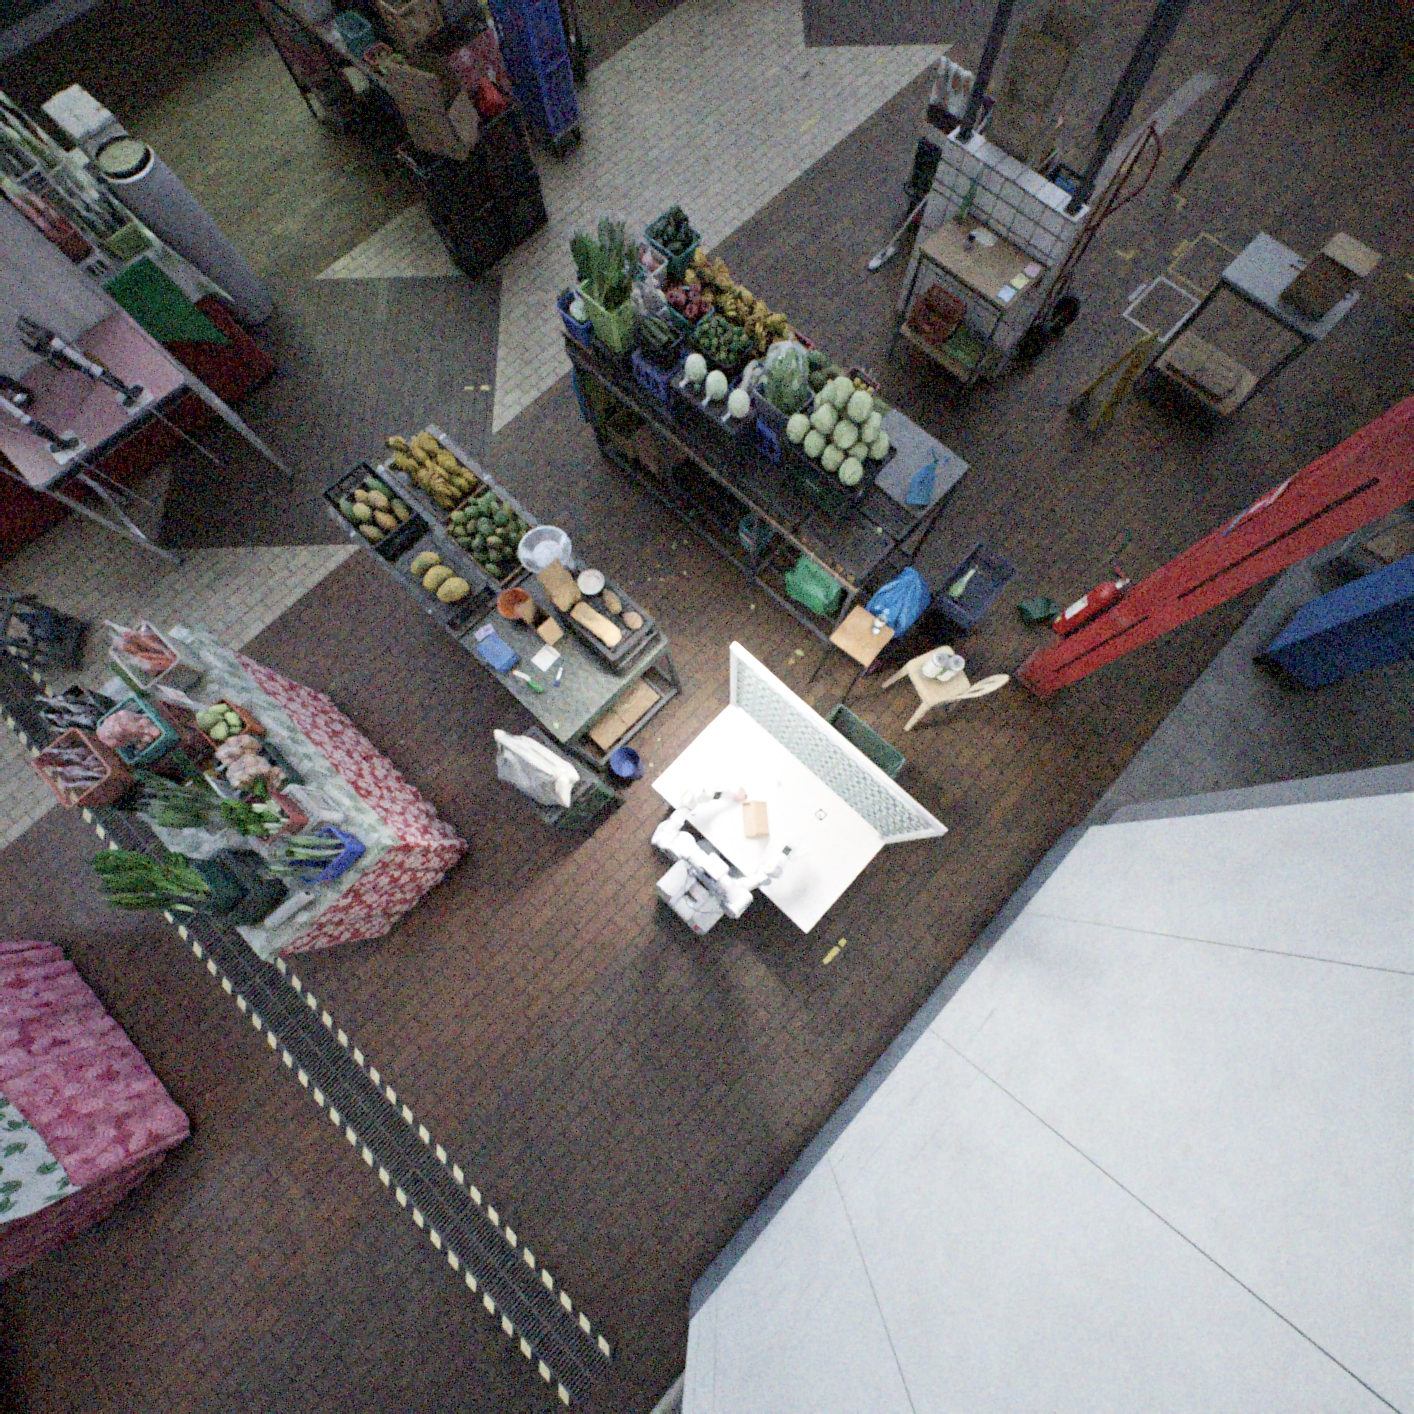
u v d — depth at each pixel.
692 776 2.791
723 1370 2.347
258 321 4.300
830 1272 2.265
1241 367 3.957
